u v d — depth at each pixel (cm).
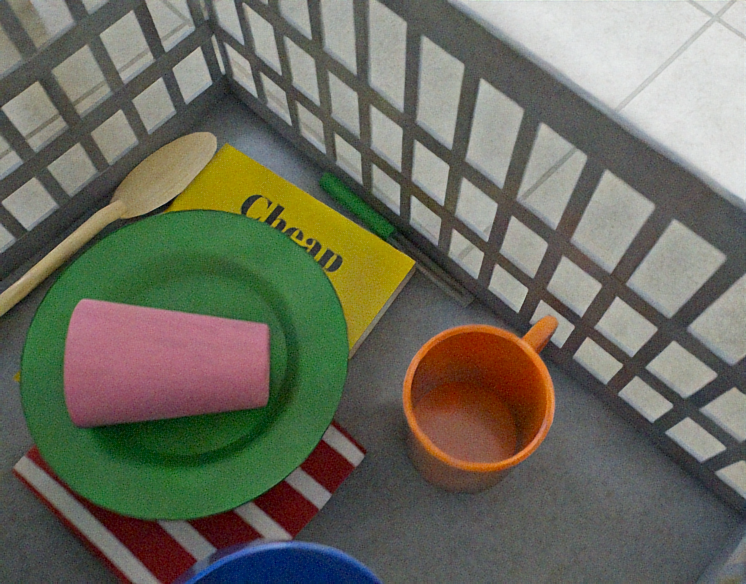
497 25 61.9
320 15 41.0
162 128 55.4
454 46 34.1
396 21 62.1
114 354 40.3
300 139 55.5
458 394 49.6
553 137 58.1
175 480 43.4
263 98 55.2
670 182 30.3
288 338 47.4
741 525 46.7
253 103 57.2
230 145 55.4
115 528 44.9
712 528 47.2
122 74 60.4
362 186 53.3
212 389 41.8
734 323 52.6
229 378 41.8
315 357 46.0
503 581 46.1
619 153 31.2
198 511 42.6
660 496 47.8
